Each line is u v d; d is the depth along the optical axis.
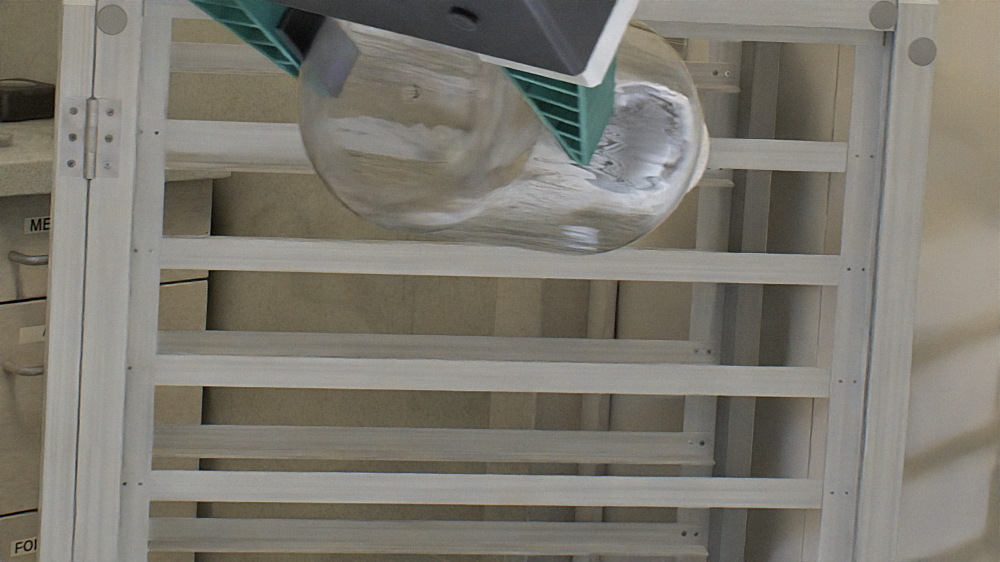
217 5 0.608
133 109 2.032
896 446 2.156
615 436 2.642
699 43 2.752
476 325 2.898
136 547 2.096
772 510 2.697
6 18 3.558
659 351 2.639
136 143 2.061
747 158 2.139
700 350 2.646
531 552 2.617
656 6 2.085
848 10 2.109
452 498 2.134
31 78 3.518
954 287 2.523
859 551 2.161
